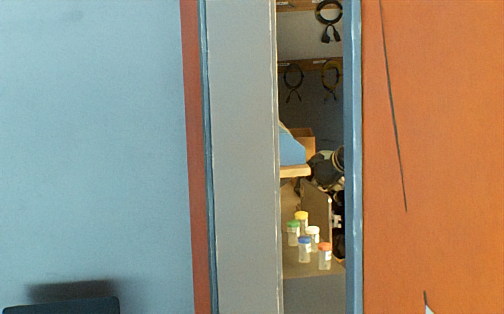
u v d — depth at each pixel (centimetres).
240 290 233.4
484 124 85.4
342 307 243.6
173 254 270.3
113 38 255.0
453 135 92.1
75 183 261.9
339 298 242.9
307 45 605.7
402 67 103.5
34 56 253.0
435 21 94.0
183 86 260.5
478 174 87.4
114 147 261.3
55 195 261.8
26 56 252.7
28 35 251.6
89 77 256.3
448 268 95.8
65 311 248.5
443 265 96.9
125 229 266.7
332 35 606.7
